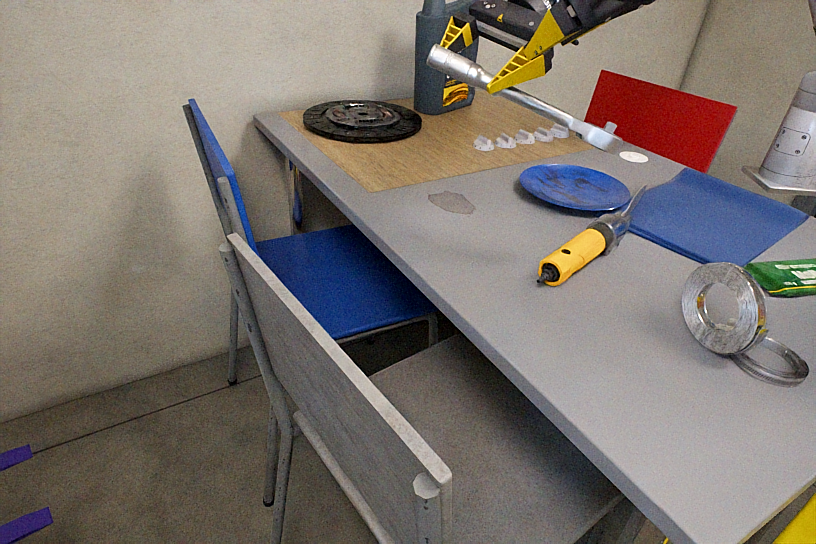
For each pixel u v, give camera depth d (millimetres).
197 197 1293
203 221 1333
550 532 703
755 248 818
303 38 1230
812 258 811
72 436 1310
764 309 545
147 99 1125
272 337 640
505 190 957
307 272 1184
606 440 493
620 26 1749
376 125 1154
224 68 1174
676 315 666
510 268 735
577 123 614
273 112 1256
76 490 1191
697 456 484
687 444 495
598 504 742
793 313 685
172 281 1373
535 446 819
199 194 1291
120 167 1167
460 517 713
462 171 1019
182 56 1118
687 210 917
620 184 968
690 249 795
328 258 1238
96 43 1029
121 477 1224
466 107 1387
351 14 1260
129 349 1410
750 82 1872
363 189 925
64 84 1036
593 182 991
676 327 645
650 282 727
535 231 832
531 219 866
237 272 623
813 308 697
